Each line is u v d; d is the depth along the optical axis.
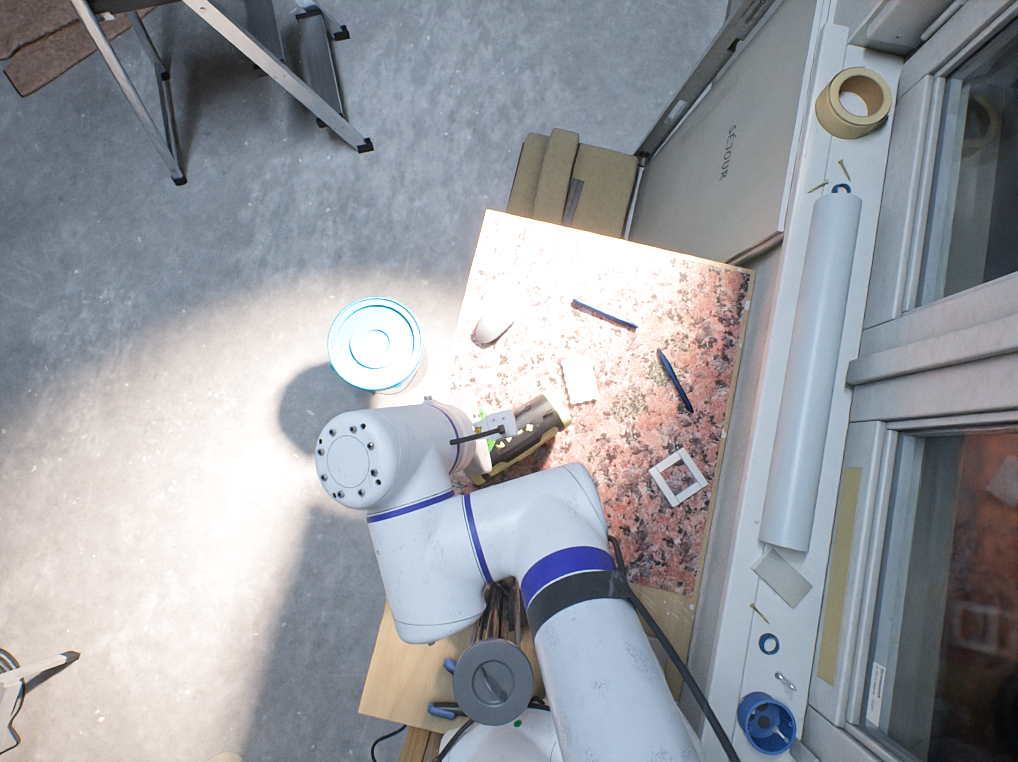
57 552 1.704
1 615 1.677
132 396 1.775
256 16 1.533
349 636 1.677
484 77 1.946
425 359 1.801
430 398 0.684
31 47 1.928
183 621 1.679
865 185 0.893
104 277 1.830
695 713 0.911
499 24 1.976
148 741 1.630
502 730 0.719
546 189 1.738
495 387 1.022
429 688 0.948
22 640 1.667
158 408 1.770
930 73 0.820
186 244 1.849
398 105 1.928
